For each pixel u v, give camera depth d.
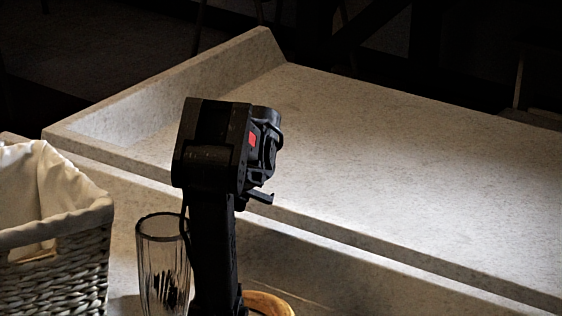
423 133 2.591
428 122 2.644
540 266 2.109
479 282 1.931
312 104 2.713
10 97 4.628
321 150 2.501
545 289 1.886
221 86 2.741
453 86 4.997
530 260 2.126
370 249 2.024
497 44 4.822
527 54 4.203
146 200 2.151
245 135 1.576
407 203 2.303
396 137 2.569
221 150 1.563
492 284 1.920
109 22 5.678
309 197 2.313
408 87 4.884
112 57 5.281
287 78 2.846
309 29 4.094
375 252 2.021
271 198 2.000
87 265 1.843
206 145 1.575
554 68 4.713
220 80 2.743
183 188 1.570
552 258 2.135
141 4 5.859
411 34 4.796
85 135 2.338
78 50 5.344
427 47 4.773
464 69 4.946
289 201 2.121
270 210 2.115
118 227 2.172
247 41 2.841
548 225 2.243
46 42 5.420
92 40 5.460
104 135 2.444
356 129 2.599
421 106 2.721
